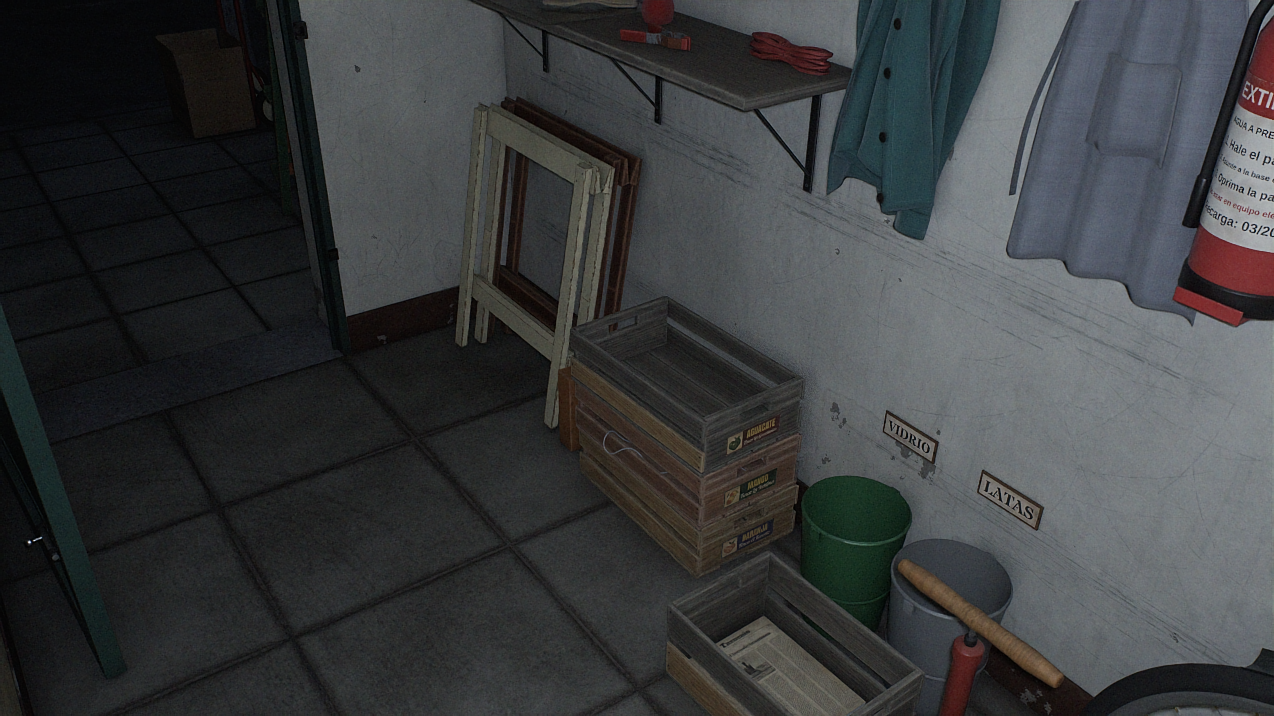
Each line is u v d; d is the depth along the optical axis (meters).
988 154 1.863
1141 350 1.729
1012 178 1.749
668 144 2.650
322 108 2.961
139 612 2.379
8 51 6.372
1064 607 2.028
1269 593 1.670
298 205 4.396
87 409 3.076
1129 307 1.724
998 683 2.232
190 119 5.007
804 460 2.573
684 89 2.529
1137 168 1.576
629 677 2.234
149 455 2.887
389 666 2.252
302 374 3.256
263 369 3.279
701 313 2.752
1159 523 1.798
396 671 2.240
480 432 3.001
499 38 3.184
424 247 3.354
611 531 2.639
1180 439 1.719
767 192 2.389
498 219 3.244
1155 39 1.480
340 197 3.111
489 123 3.063
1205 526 1.728
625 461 2.604
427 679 2.223
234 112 5.107
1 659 1.947
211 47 5.288
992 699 2.196
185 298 3.675
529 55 3.092
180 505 2.705
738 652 2.226
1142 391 1.750
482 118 3.056
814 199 2.268
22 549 2.554
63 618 2.360
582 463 2.822
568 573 2.506
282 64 3.072
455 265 3.452
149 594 2.428
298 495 2.746
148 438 2.956
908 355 2.174
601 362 2.537
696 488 2.369
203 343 3.411
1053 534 1.997
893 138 1.795
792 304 2.434
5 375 1.813
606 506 2.724
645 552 2.574
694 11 2.413
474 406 3.116
